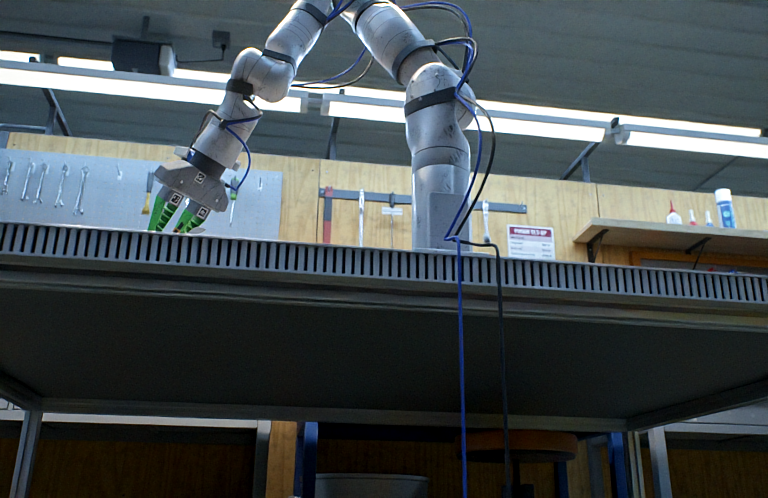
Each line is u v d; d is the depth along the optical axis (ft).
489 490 9.253
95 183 9.716
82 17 14.347
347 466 9.066
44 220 9.505
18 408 7.043
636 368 5.236
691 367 5.182
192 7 14.031
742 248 10.854
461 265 3.329
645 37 14.726
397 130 18.407
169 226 9.680
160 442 8.721
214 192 4.330
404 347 4.708
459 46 15.118
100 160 9.840
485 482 9.279
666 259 10.729
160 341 4.631
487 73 15.956
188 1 13.871
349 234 10.151
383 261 3.260
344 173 10.466
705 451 9.914
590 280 3.407
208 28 14.619
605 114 17.232
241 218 9.888
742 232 10.434
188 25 14.539
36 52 15.311
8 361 5.262
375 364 5.212
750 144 10.641
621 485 7.784
